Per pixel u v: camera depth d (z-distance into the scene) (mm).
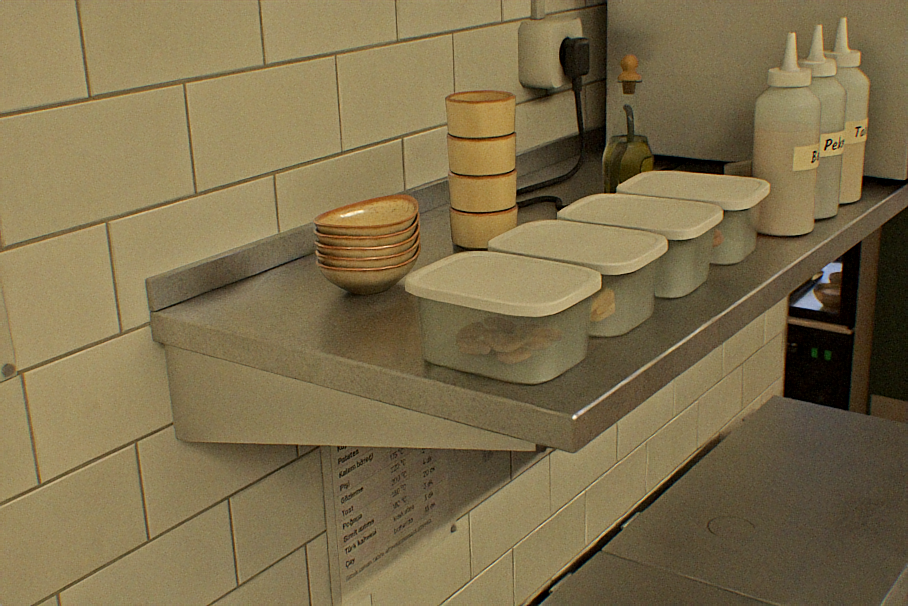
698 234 1029
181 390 1089
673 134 1521
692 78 1485
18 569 994
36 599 1014
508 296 869
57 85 950
